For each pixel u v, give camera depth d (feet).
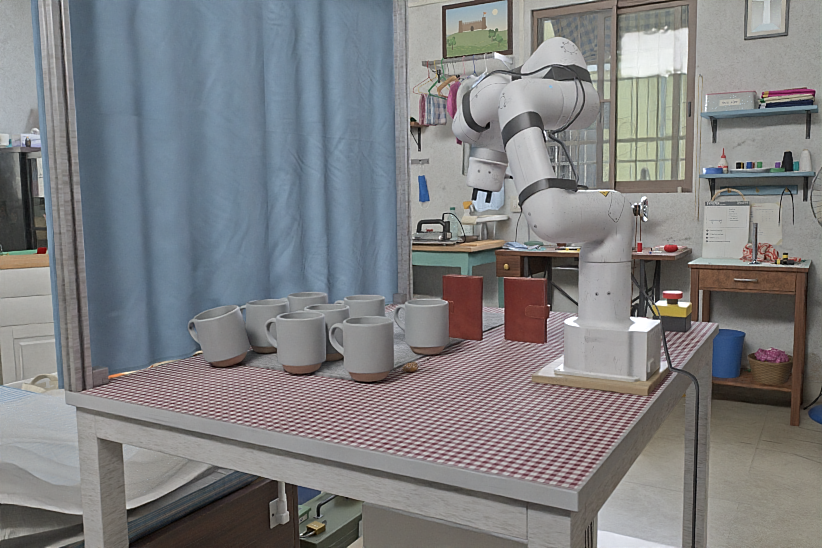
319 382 3.742
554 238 3.501
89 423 3.635
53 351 10.728
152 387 3.693
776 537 7.249
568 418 3.086
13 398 7.074
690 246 12.455
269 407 3.312
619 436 2.849
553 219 3.445
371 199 6.168
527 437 2.854
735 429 10.532
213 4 4.497
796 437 10.154
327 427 3.014
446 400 3.382
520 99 3.621
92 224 3.818
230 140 4.643
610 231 3.576
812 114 11.338
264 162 4.997
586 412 3.166
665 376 3.759
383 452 2.712
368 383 3.708
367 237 6.152
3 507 4.072
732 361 11.328
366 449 2.746
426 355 4.304
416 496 2.688
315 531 6.412
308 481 2.946
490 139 4.511
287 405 3.340
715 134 12.065
